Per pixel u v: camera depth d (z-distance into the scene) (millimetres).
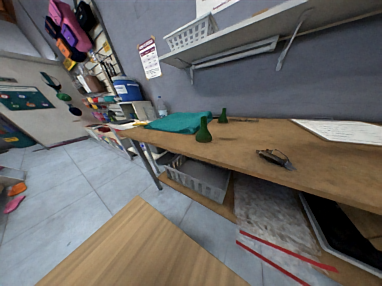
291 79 450
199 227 584
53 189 923
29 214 715
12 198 854
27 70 1461
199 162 938
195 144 291
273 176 160
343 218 424
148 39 689
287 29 337
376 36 309
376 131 292
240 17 426
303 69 417
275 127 399
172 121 559
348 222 410
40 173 1164
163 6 543
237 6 414
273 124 442
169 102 917
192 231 568
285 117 537
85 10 728
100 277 140
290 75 445
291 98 484
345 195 124
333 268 292
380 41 310
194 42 399
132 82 881
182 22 539
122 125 861
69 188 923
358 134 281
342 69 370
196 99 755
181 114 670
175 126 469
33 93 1540
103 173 1098
